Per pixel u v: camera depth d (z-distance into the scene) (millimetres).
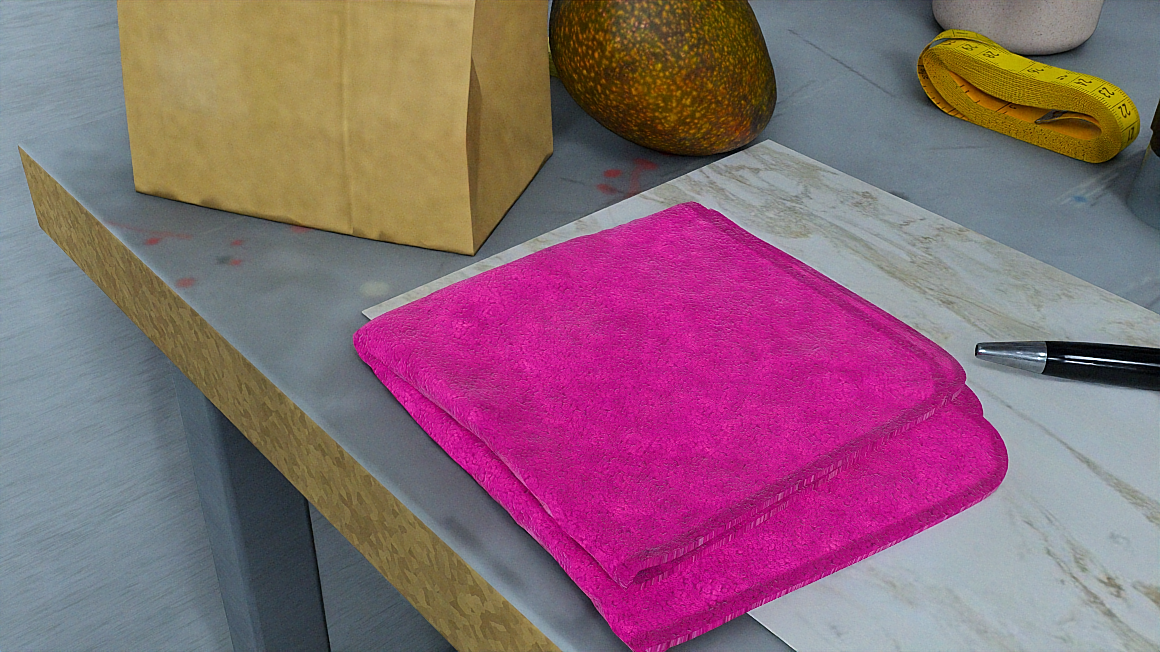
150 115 397
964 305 368
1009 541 281
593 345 330
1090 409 325
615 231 381
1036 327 358
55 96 557
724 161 448
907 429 309
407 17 354
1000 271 385
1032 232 410
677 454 292
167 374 673
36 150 446
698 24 402
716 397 311
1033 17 532
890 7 603
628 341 332
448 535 281
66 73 555
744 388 315
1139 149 469
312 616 594
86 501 674
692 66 404
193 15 370
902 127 481
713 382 317
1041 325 359
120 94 578
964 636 257
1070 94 451
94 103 571
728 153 457
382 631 923
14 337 598
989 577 272
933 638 256
